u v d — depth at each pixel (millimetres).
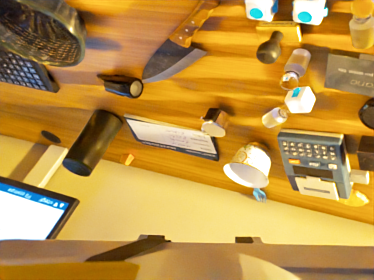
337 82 633
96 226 1145
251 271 103
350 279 173
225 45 683
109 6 711
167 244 210
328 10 557
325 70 645
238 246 208
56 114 1143
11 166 1350
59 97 1054
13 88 1112
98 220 1155
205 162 1044
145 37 741
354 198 897
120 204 1172
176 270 99
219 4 597
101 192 1211
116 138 1124
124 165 1253
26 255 190
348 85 629
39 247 202
